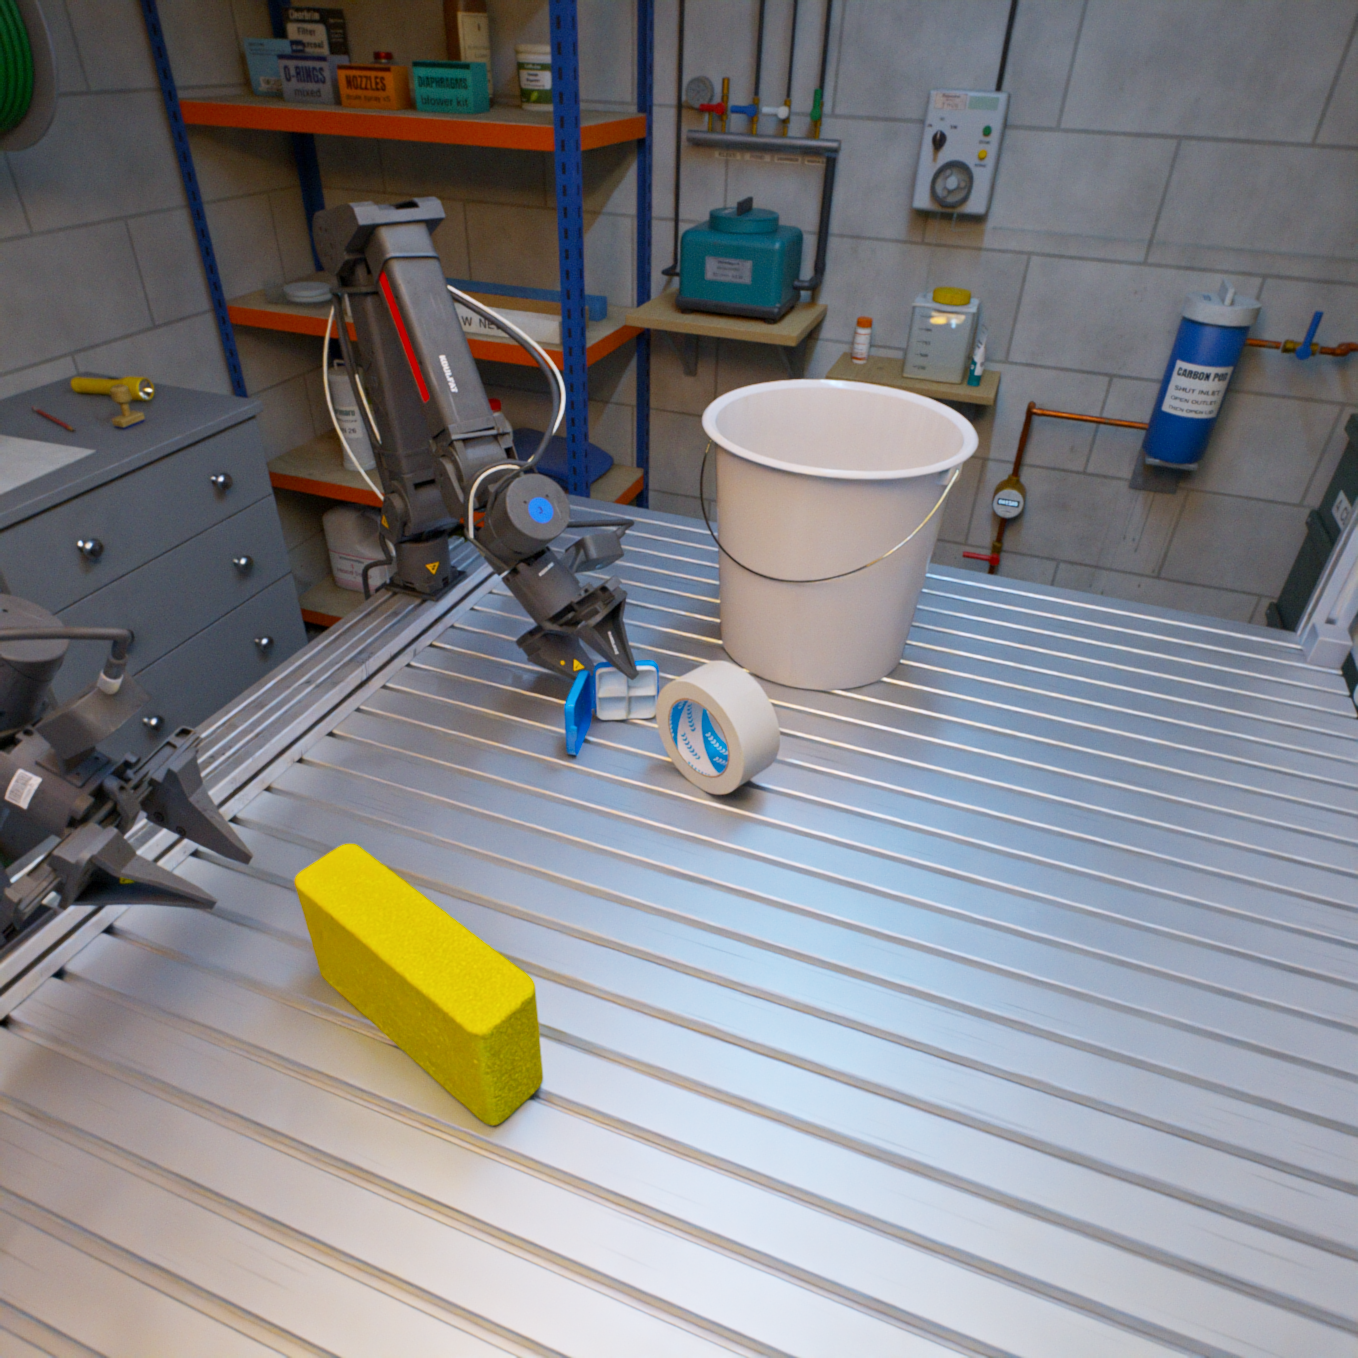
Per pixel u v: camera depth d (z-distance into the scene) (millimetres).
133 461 1635
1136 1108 643
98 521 1610
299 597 2755
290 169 2416
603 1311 532
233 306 2235
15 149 1567
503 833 841
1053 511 2262
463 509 872
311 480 2440
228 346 2299
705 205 2159
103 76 1903
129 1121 614
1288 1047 686
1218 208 1844
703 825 858
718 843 842
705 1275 549
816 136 1971
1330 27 1655
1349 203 1774
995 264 2025
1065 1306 553
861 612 974
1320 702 1049
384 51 2152
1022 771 935
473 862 812
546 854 822
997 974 744
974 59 1849
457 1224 580
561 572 921
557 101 1749
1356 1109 648
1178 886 814
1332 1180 611
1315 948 762
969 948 752
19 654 550
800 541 926
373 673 1010
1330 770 951
